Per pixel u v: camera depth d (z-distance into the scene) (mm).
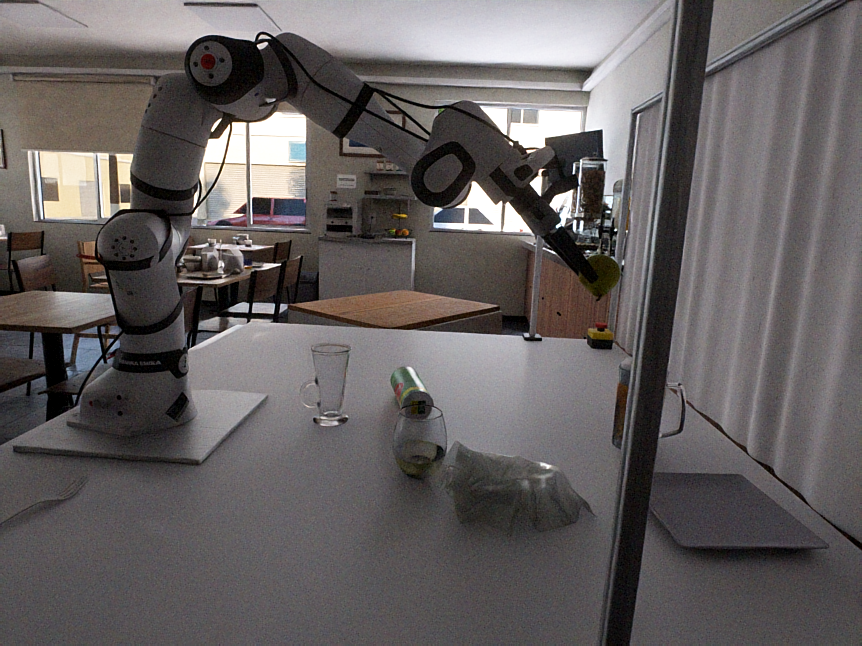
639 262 1678
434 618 564
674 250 364
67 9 4424
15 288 6406
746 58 1093
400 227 6078
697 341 1261
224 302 4048
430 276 6168
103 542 662
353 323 2089
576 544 704
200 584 598
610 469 920
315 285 5969
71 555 635
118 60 5864
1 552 633
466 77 5749
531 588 616
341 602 581
